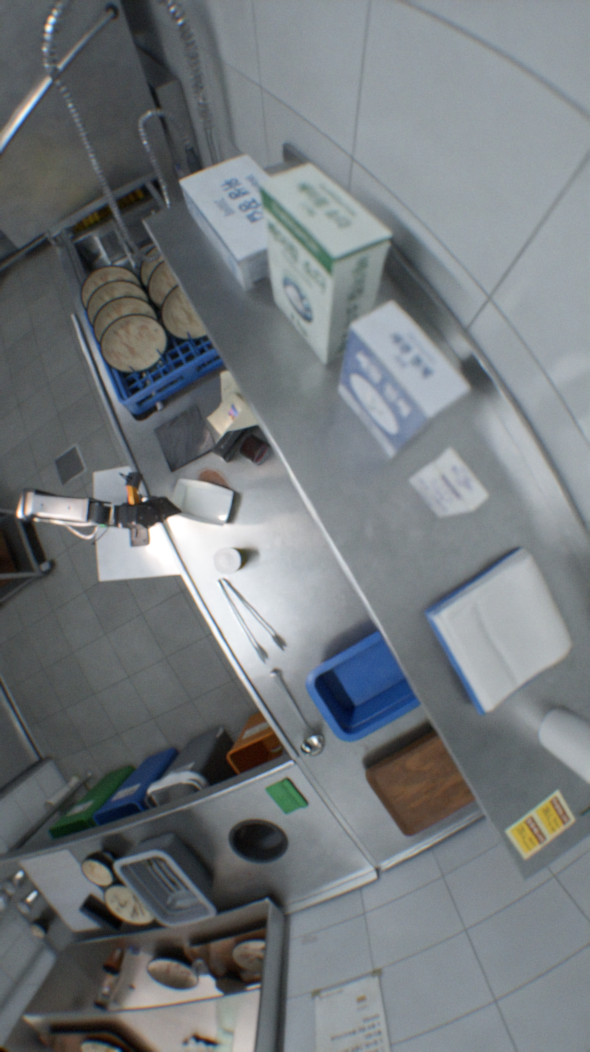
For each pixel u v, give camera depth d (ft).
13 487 6.330
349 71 0.821
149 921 2.712
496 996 1.286
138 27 1.715
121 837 3.017
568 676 1.246
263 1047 1.319
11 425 6.486
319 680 3.091
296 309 1.262
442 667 1.258
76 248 4.148
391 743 3.179
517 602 1.188
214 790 3.142
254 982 2.556
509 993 1.266
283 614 3.329
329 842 3.041
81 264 4.047
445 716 1.235
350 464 1.342
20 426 6.480
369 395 1.143
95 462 6.379
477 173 0.773
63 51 1.275
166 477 3.473
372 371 1.007
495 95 0.552
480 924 1.897
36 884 2.867
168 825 3.051
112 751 5.750
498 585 1.200
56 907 2.828
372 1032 1.341
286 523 3.423
